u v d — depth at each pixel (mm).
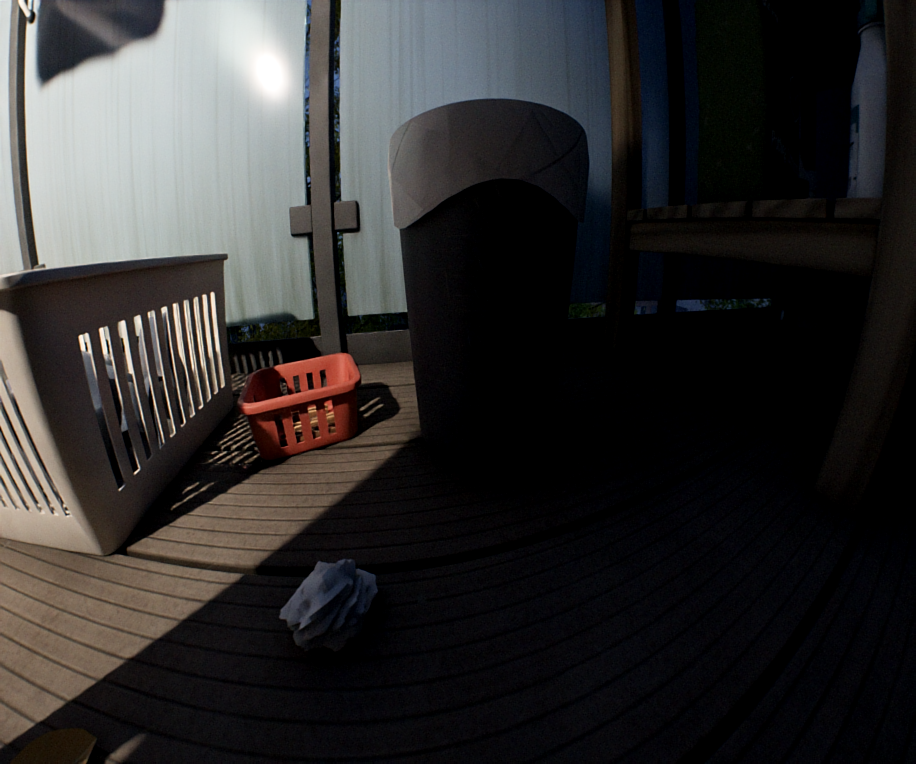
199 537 174
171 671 91
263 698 96
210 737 73
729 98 275
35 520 103
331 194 450
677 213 331
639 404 358
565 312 256
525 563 177
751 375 394
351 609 130
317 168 433
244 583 151
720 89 284
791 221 180
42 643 64
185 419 252
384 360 543
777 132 240
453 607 153
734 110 272
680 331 669
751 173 268
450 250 217
